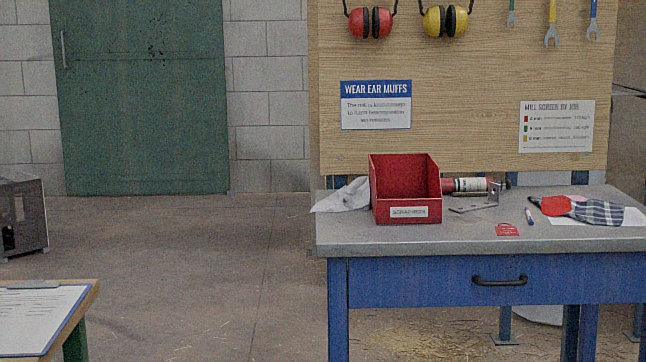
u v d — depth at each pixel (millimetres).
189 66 5393
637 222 1817
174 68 5395
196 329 3322
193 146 5526
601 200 2018
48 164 5604
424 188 2062
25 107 5505
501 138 2160
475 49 2101
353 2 2069
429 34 2018
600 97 2136
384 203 1825
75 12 5299
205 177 5577
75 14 5302
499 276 1769
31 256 4321
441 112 2141
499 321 3163
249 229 4764
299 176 5645
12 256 4326
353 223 1848
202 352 3104
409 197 2065
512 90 2129
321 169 2175
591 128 2155
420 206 1827
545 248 1708
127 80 5411
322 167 2174
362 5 2071
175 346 3162
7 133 5548
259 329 3312
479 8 2076
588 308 2215
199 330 3312
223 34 5367
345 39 2091
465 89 2127
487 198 2057
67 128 5486
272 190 5668
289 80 5481
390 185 2059
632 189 4143
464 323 3339
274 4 5357
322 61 2105
